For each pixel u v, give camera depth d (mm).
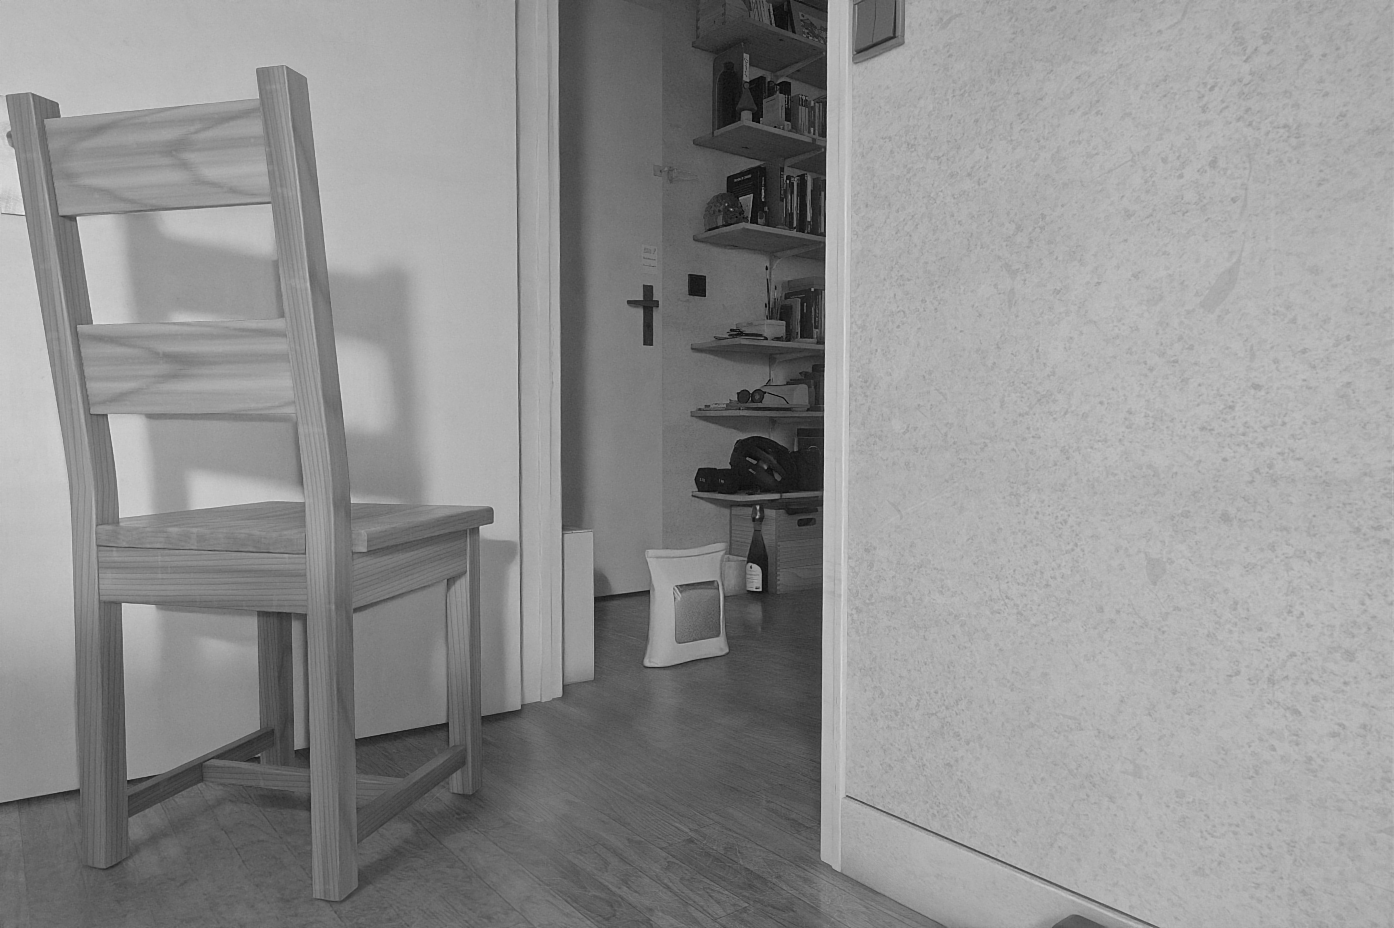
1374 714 771
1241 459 847
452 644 1496
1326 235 788
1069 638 986
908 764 1164
